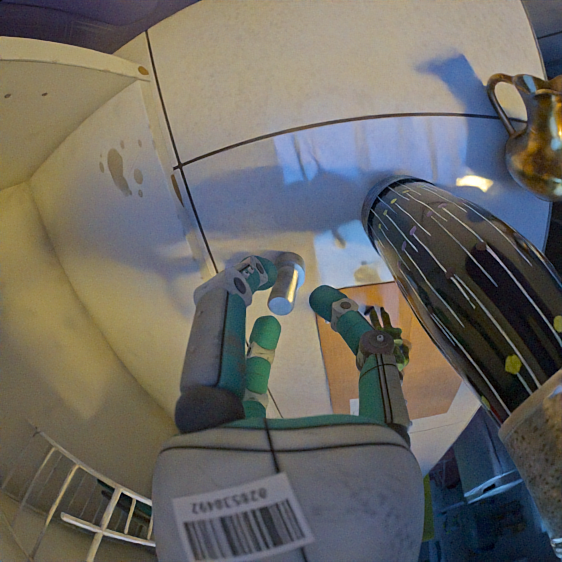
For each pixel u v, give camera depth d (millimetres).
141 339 296
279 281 183
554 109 57
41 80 61
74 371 249
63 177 184
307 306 247
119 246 221
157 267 227
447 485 3843
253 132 168
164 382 347
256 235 215
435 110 134
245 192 196
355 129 156
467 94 118
